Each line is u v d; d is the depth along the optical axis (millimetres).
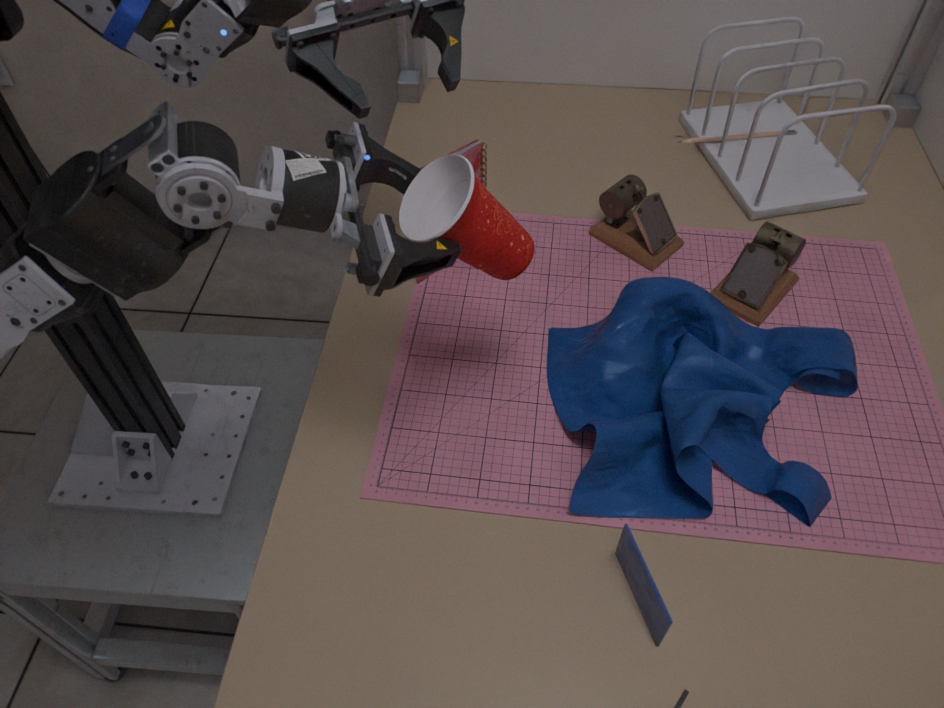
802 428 760
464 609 643
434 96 1185
